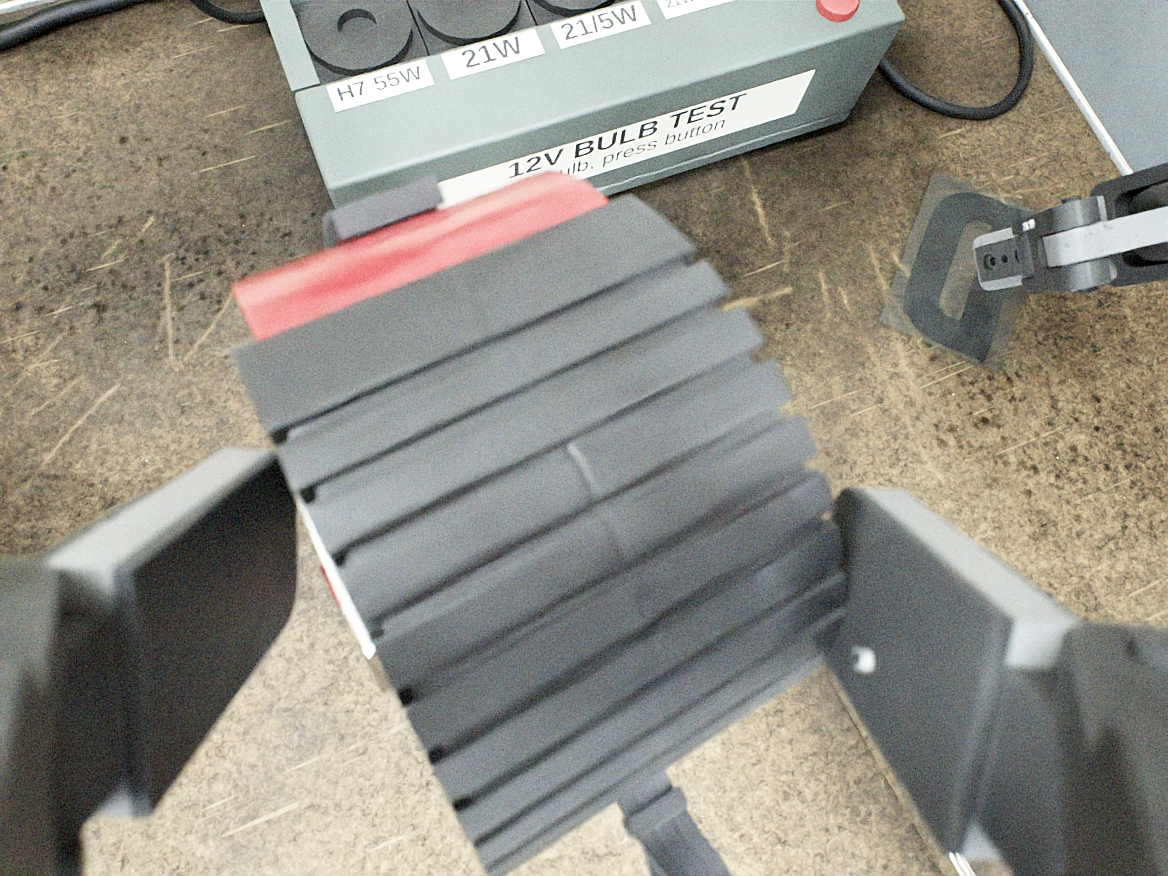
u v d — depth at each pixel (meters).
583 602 0.076
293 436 0.074
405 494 0.071
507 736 0.074
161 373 0.315
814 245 0.349
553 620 0.074
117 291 0.323
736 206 0.352
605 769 0.083
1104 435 0.333
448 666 0.072
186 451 0.307
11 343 0.314
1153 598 0.315
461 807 0.075
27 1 0.356
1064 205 0.220
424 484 0.072
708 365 0.081
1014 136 0.372
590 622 0.075
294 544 0.098
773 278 0.343
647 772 0.090
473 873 0.273
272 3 0.292
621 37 0.297
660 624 0.080
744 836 0.282
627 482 0.076
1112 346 0.344
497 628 0.072
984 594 0.066
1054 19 0.458
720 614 0.081
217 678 0.077
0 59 0.349
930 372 0.336
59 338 0.316
